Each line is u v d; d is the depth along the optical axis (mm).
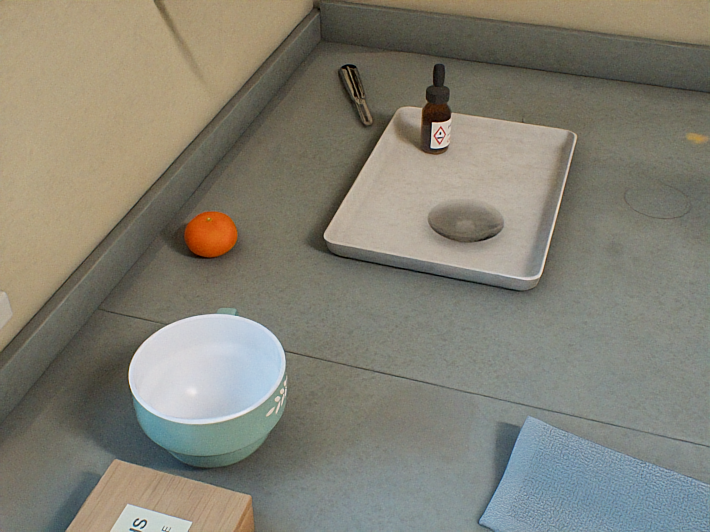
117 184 896
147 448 736
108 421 759
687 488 673
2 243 738
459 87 1230
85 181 839
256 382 754
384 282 902
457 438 743
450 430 750
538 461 704
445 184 1034
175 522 631
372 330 847
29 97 736
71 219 829
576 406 770
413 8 1291
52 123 773
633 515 671
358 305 875
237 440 671
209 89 1055
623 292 889
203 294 889
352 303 877
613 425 756
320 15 1325
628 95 1210
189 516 636
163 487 656
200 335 752
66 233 825
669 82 1222
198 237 912
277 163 1079
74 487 706
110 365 812
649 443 738
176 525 629
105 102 847
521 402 775
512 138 1113
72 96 794
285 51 1220
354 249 916
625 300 879
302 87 1232
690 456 727
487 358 817
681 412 765
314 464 723
